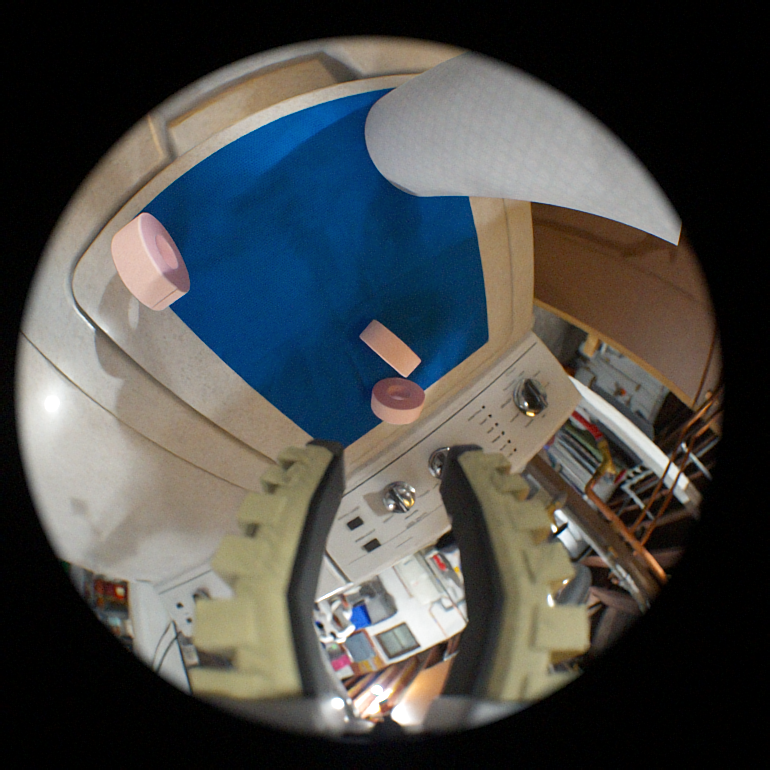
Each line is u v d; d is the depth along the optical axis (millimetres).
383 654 2447
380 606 2733
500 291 341
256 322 209
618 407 1188
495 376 446
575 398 411
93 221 80
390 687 1432
